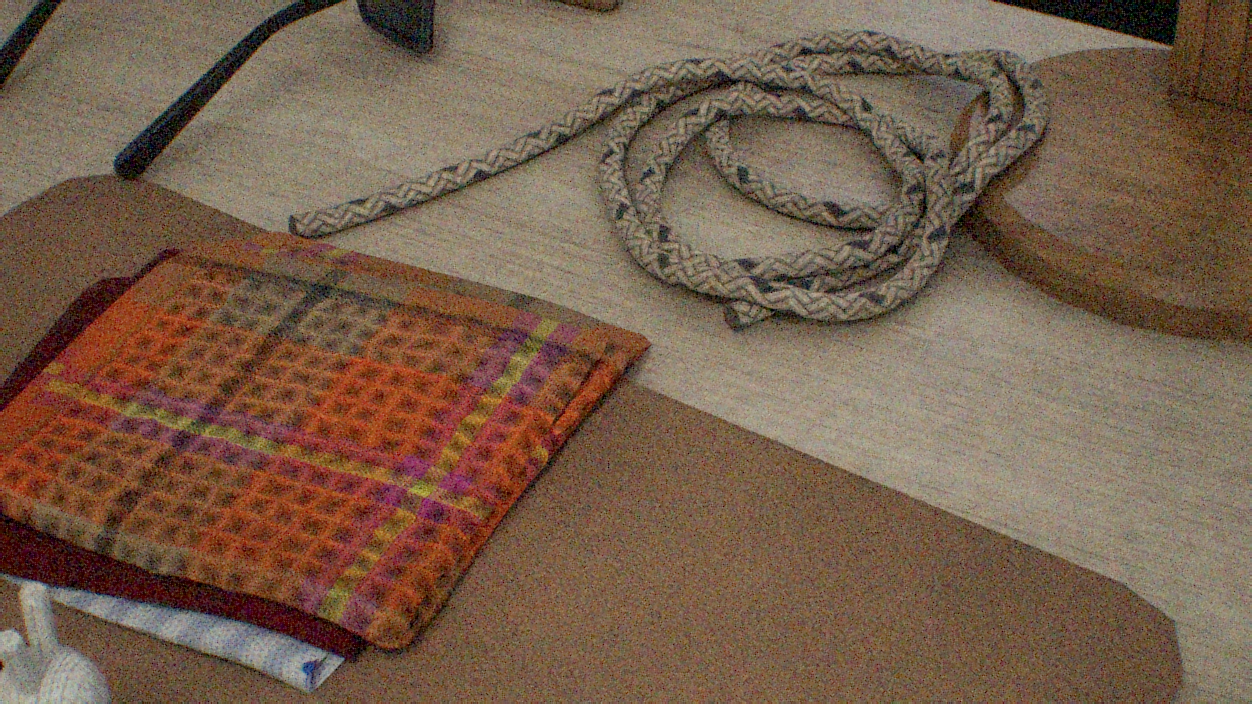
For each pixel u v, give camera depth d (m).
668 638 0.459
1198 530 0.490
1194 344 0.558
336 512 0.469
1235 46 0.628
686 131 0.642
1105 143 0.621
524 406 0.510
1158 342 0.559
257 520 0.466
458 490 0.481
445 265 0.598
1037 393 0.540
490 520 0.484
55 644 0.353
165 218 0.618
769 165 0.645
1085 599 0.466
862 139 0.658
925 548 0.483
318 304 0.543
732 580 0.475
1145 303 0.559
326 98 0.689
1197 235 0.575
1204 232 0.576
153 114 0.684
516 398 0.512
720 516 0.495
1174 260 0.564
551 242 0.608
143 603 0.460
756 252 0.601
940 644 0.455
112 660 0.453
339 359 0.521
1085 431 0.526
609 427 0.526
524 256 0.602
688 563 0.481
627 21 0.735
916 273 0.571
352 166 0.649
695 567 0.479
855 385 0.545
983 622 0.461
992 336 0.563
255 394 0.509
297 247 0.590
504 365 0.521
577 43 0.720
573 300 0.582
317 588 0.443
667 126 0.667
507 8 0.746
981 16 0.737
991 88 0.635
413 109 0.681
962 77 0.663
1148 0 2.746
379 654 0.455
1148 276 0.559
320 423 0.498
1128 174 0.605
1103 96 0.648
